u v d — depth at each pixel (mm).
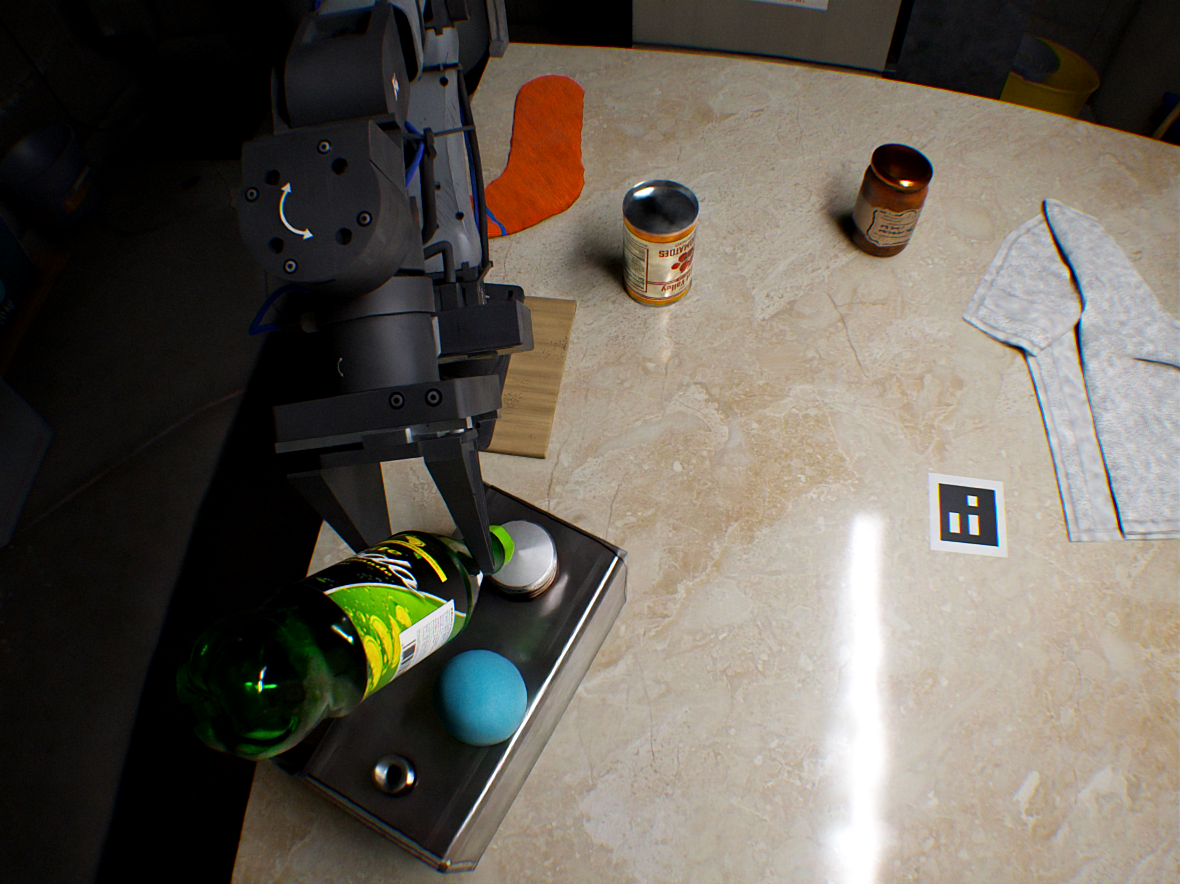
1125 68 1961
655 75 1012
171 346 1826
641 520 708
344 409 371
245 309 1870
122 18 2285
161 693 1416
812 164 922
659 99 986
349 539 416
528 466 737
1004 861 547
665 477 727
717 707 626
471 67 2105
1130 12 1889
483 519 432
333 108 358
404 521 713
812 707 622
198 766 1348
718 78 1007
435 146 597
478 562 429
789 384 771
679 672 641
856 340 795
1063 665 624
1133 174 927
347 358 373
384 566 370
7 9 1787
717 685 635
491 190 900
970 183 908
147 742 1367
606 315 817
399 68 395
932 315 809
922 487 714
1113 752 581
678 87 998
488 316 447
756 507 710
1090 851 542
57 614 1494
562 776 603
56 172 1861
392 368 374
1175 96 1639
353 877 564
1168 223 882
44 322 1892
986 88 1560
